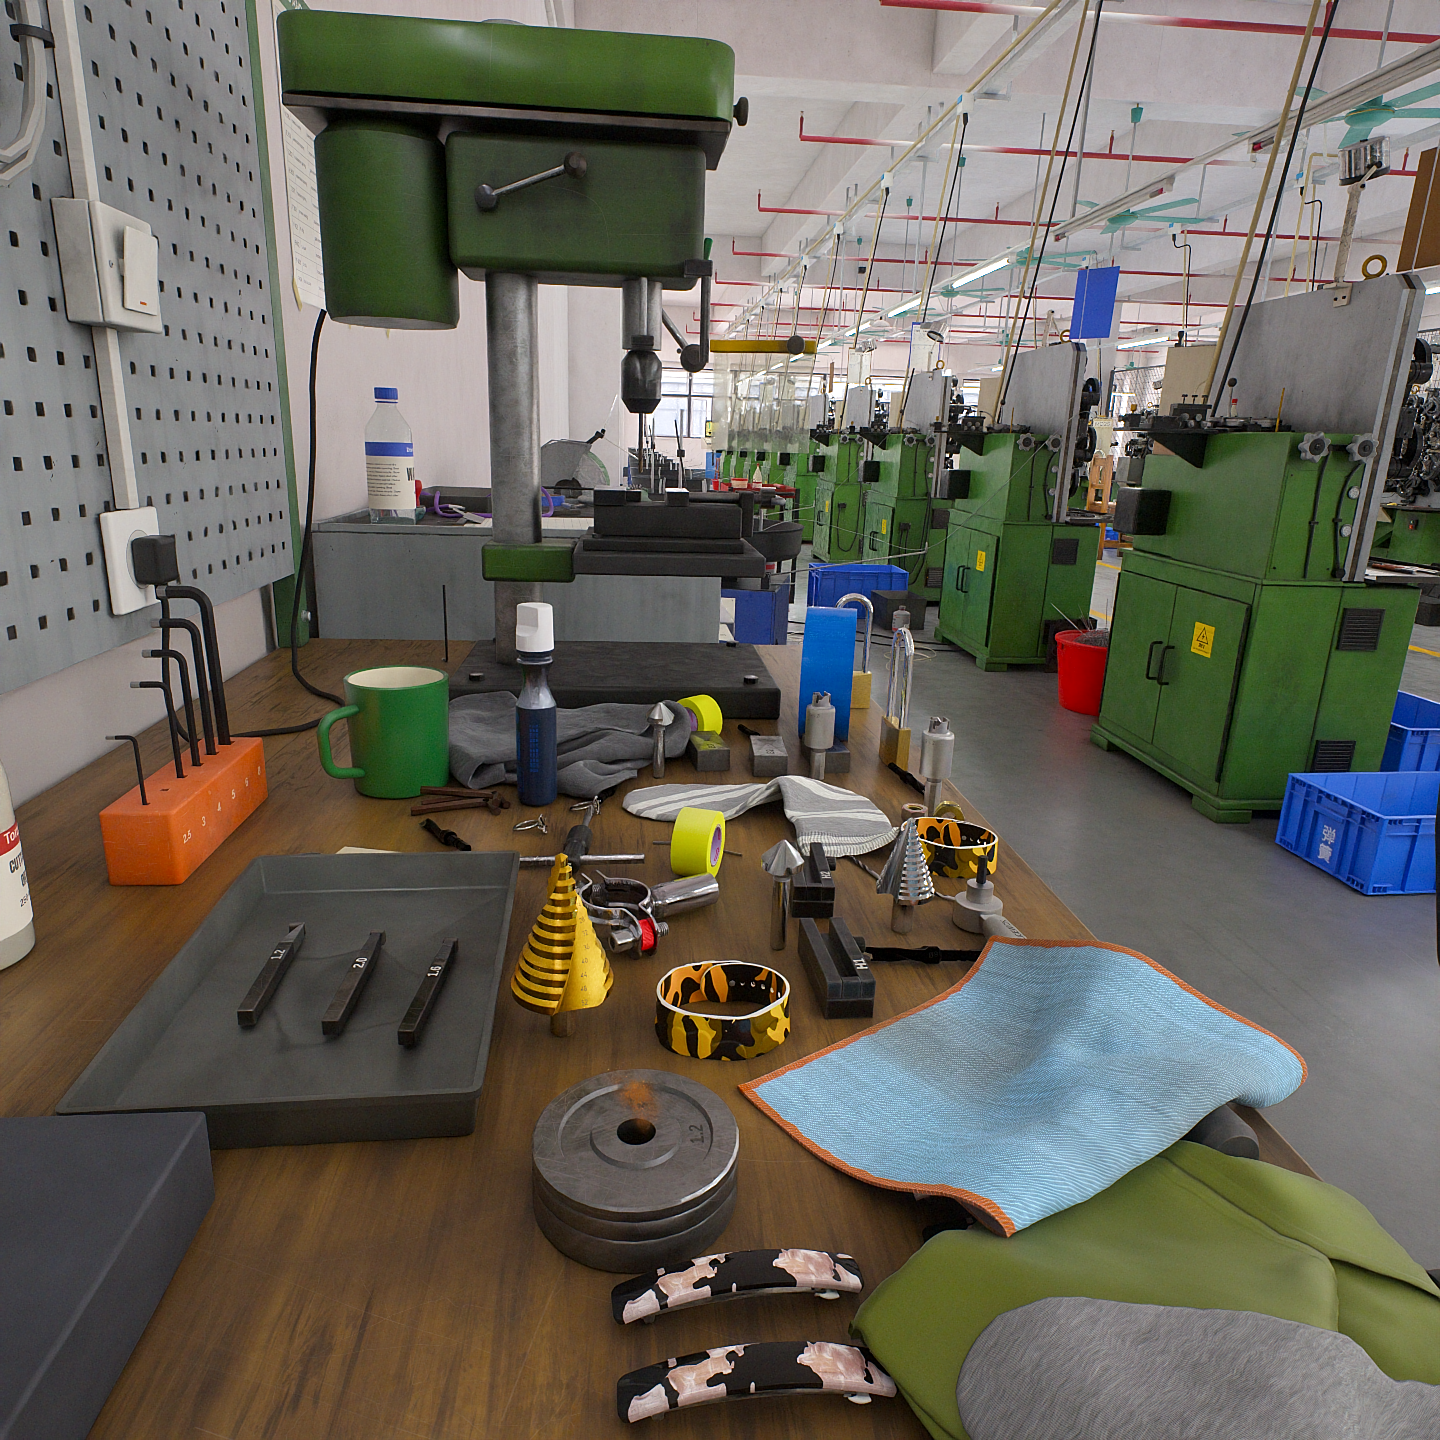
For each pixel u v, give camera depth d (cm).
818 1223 37.4
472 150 93.0
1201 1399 26.9
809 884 60.9
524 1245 36.0
